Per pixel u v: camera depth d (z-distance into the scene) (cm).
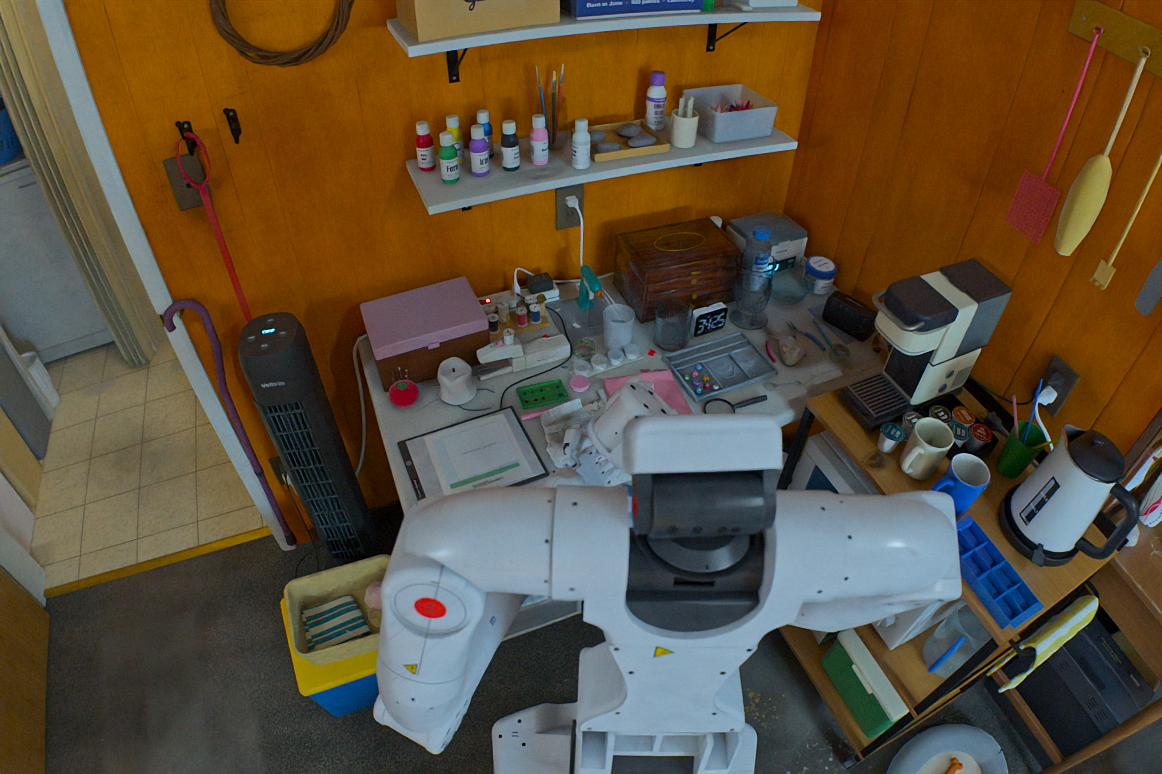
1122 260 94.5
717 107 142.8
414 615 58.2
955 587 56.4
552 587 55.2
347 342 159.0
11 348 211.5
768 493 53.6
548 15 105.6
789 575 53.7
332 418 150.5
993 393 128.0
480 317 141.8
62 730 150.9
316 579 156.0
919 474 117.3
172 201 118.5
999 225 118.6
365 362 150.8
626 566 54.1
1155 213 86.0
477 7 100.0
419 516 58.7
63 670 164.0
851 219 160.4
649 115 141.8
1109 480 90.3
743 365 149.0
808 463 143.5
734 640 59.7
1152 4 73.6
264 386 128.6
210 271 131.9
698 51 141.9
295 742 156.7
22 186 207.3
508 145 125.0
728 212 178.7
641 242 156.3
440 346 141.5
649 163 132.0
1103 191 90.7
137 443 229.0
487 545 54.9
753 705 165.3
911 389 126.1
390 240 145.5
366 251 144.9
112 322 242.7
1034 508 102.4
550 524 55.2
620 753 77.4
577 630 182.2
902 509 55.8
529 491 58.1
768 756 155.2
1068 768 143.1
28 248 223.2
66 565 189.9
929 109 125.9
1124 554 110.4
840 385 145.2
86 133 101.6
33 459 212.1
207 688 165.3
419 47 99.3
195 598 185.3
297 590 155.6
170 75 103.0
